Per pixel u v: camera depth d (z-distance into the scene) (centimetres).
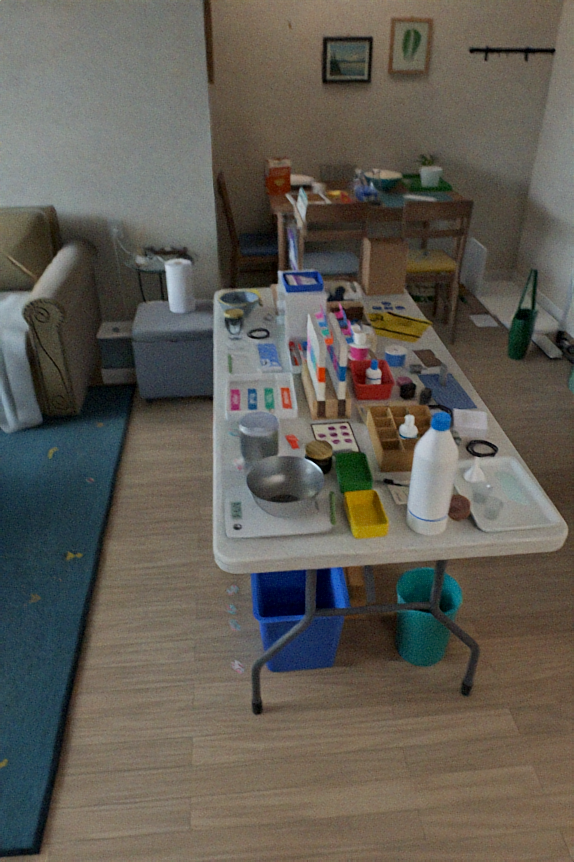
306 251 448.7
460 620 209.0
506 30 384.9
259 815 157.7
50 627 205.5
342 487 145.0
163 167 345.9
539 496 143.0
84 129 332.1
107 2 302.9
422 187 390.8
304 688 188.1
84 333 334.2
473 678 190.5
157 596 218.1
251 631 205.6
